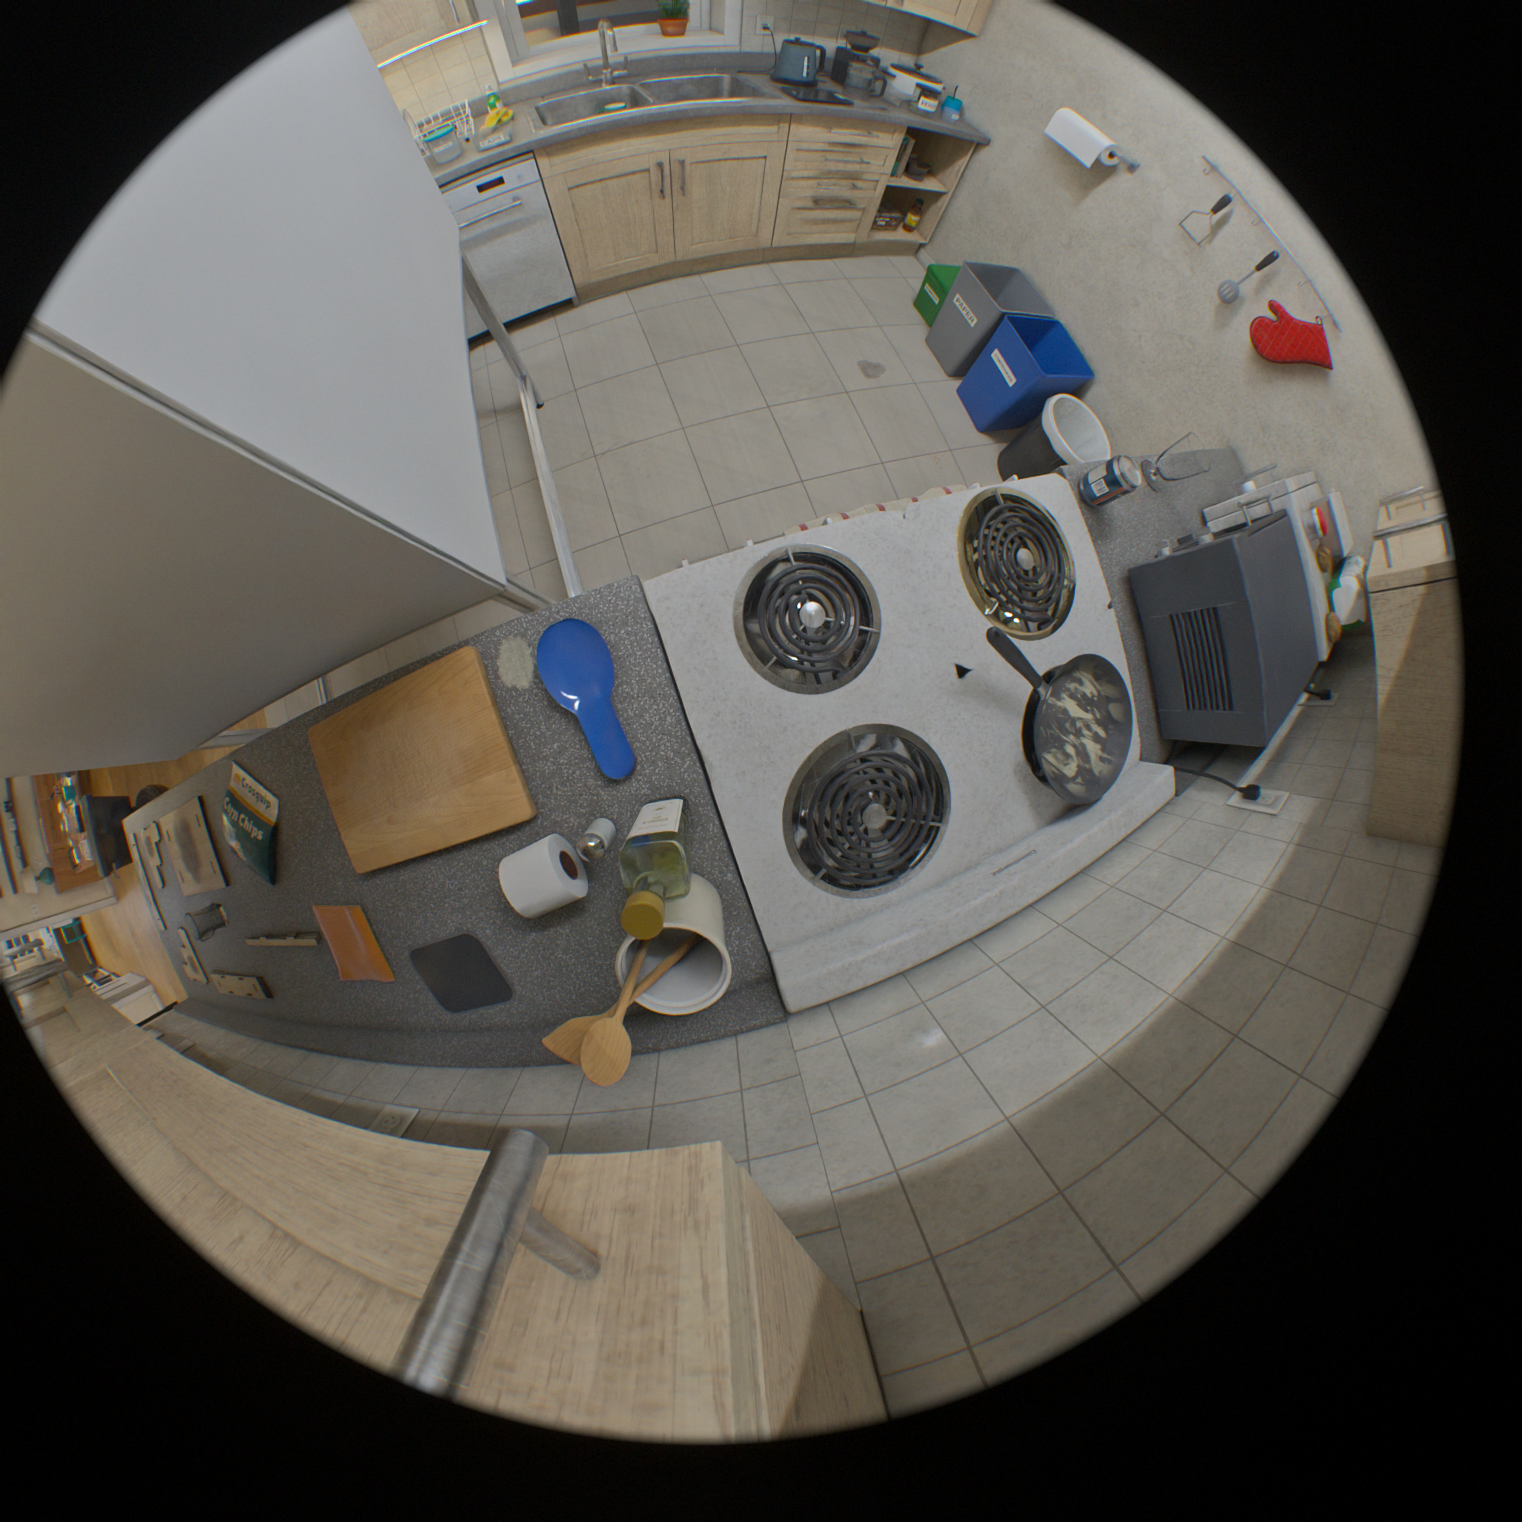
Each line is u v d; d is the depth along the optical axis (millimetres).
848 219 1266
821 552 602
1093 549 604
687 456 1533
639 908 308
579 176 862
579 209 1014
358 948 584
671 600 601
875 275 1561
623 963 447
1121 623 606
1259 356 347
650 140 778
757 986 584
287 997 586
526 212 943
